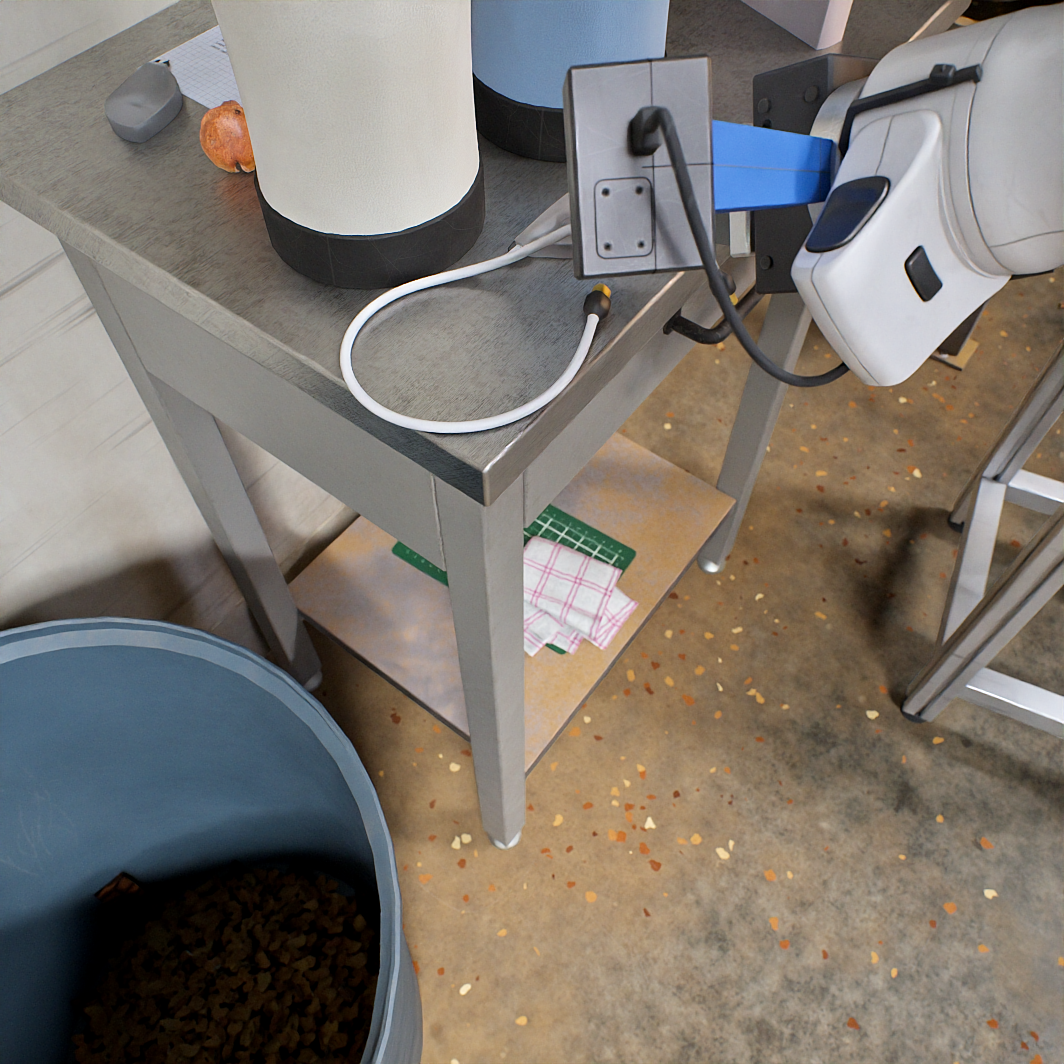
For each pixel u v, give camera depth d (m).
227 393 0.663
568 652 1.109
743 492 1.218
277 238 0.502
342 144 0.436
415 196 0.467
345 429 0.576
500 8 0.510
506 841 1.123
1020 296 1.747
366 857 0.870
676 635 1.345
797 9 0.637
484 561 0.581
